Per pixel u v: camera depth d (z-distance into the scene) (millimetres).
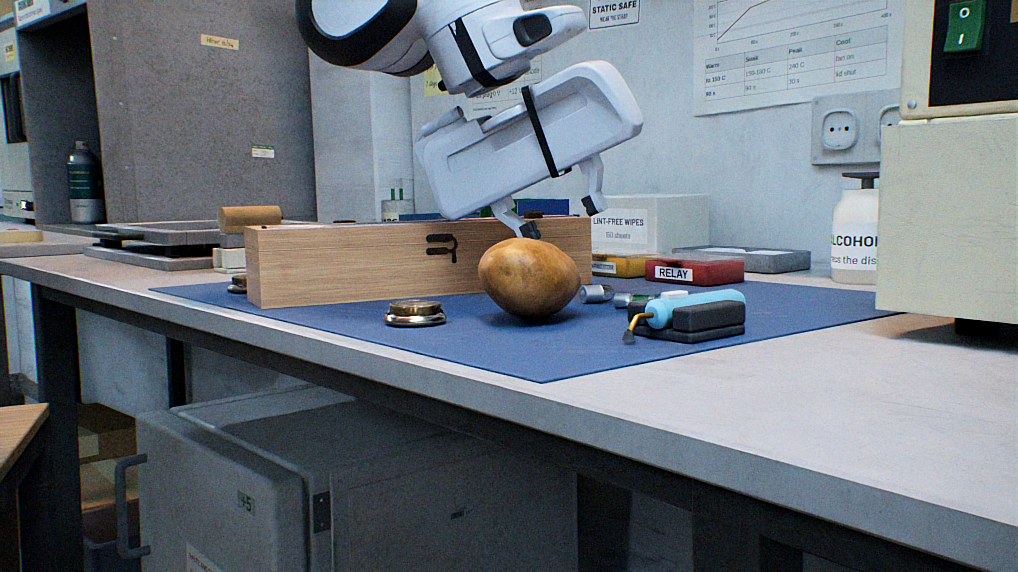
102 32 1810
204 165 1940
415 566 1286
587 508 1699
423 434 1340
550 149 824
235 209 1203
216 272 1214
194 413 1493
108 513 1817
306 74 2061
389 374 647
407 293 917
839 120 1153
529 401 533
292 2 2031
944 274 640
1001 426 453
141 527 1517
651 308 668
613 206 1279
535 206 1401
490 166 848
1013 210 605
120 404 3685
